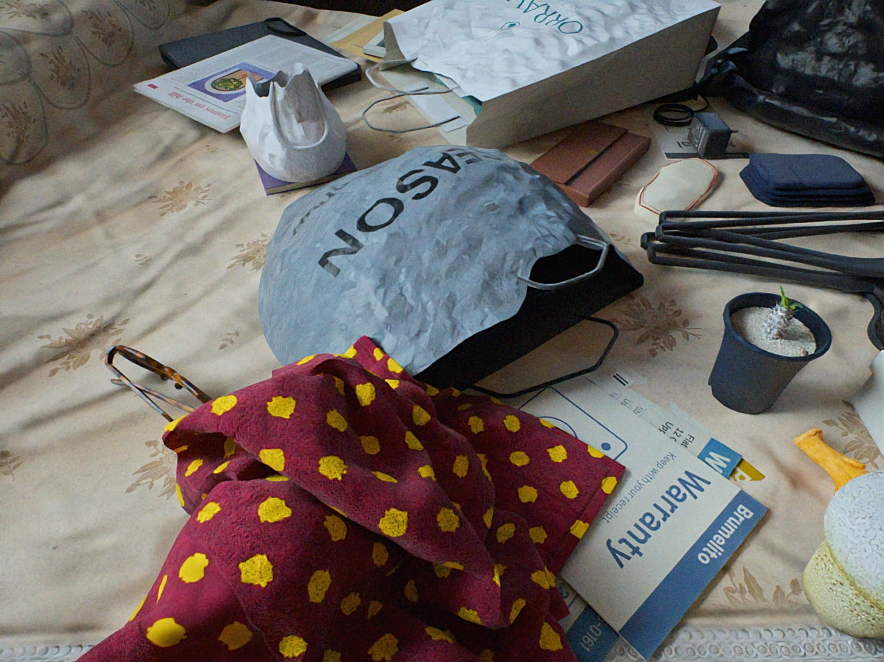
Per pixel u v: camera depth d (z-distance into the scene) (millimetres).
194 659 251
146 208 721
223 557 261
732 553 377
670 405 473
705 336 530
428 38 844
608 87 837
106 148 844
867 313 547
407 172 510
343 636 287
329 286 484
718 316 549
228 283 606
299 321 502
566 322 545
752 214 638
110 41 967
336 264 487
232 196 736
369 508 287
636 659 337
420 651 283
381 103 942
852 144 737
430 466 325
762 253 576
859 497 291
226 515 275
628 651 340
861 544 279
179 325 560
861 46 725
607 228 663
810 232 623
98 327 557
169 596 257
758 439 446
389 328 444
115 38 979
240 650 257
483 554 301
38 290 600
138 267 630
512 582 328
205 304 582
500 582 333
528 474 420
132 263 636
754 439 446
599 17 790
